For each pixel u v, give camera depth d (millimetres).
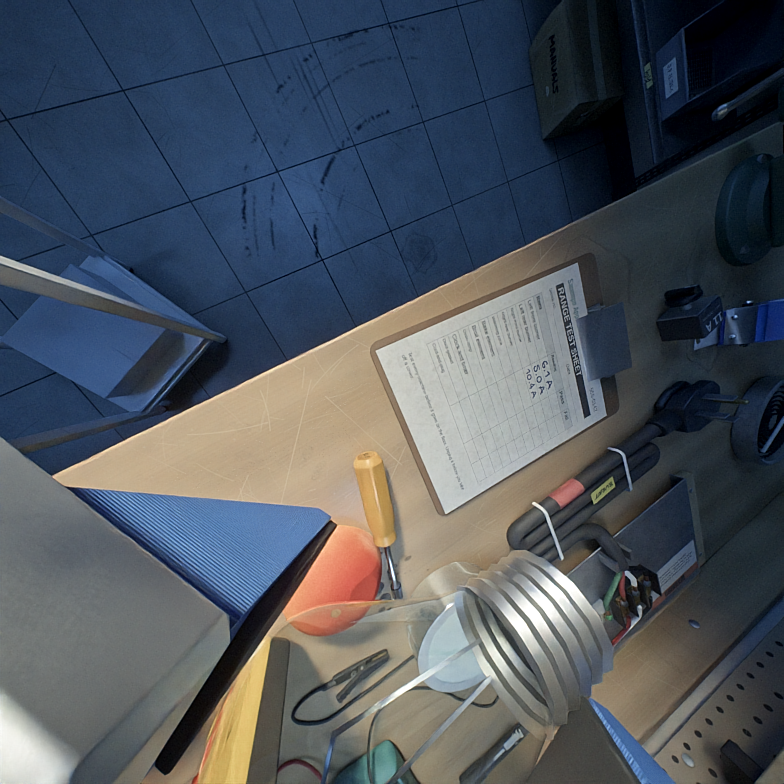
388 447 282
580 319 321
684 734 373
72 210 813
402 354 265
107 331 693
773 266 432
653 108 876
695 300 333
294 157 958
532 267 299
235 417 234
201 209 904
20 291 808
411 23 999
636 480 384
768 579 463
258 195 945
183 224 897
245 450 241
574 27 1007
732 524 530
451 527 324
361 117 1000
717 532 518
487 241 1231
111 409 920
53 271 822
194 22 825
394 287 1139
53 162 785
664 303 371
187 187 884
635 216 330
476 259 1229
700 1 845
